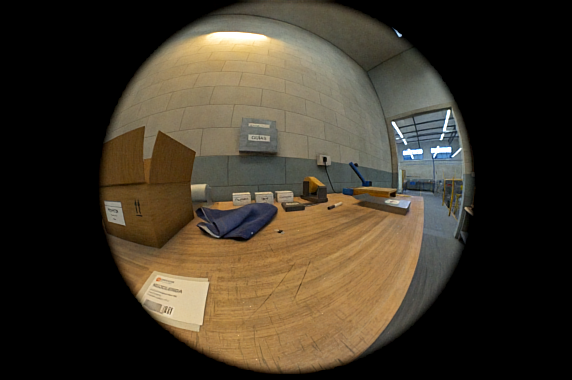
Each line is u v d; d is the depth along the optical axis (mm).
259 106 660
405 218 233
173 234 165
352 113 1080
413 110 938
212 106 529
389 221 248
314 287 99
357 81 1230
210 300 61
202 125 522
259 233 257
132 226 68
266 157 711
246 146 610
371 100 1406
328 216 372
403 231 170
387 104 1478
